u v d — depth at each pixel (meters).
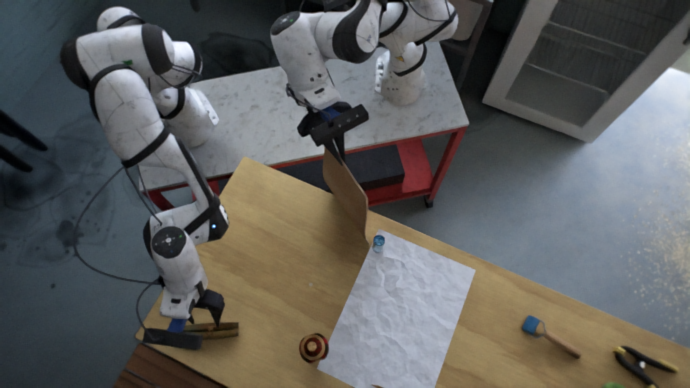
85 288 2.221
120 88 0.890
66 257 2.280
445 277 1.325
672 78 2.637
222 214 1.072
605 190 2.383
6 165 2.474
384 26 1.312
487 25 2.737
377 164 2.100
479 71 2.669
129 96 0.900
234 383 1.226
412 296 1.306
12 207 2.382
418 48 1.439
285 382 1.225
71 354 2.109
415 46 1.435
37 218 2.358
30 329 2.152
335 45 0.942
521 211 2.345
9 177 2.447
